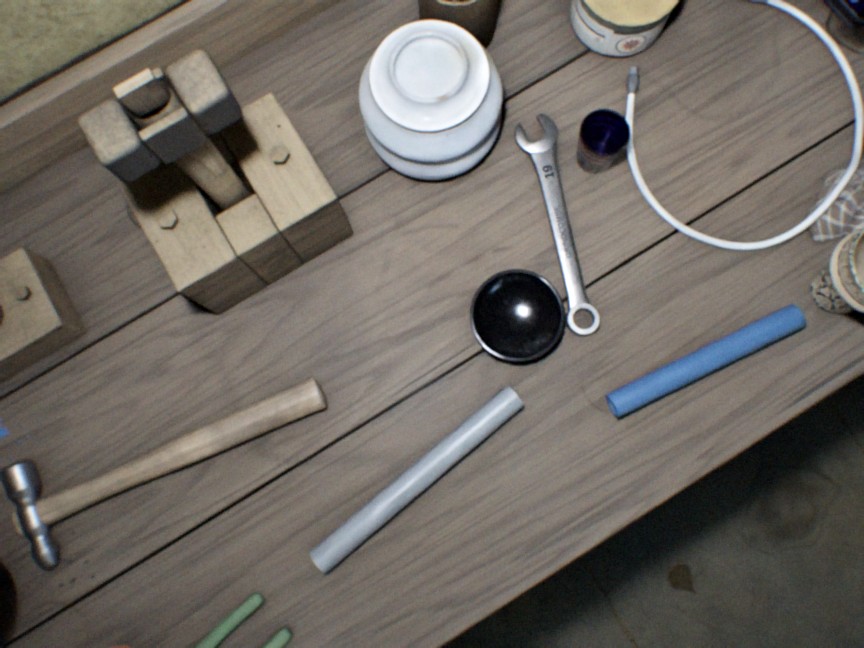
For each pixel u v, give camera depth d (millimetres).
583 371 711
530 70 773
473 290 730
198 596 684
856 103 747
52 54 673
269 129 652
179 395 721
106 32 685
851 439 1524
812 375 703
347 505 695
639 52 768
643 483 690
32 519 678
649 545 1498
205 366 725
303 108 774
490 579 678
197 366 725
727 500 1509
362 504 695
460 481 696
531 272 703
